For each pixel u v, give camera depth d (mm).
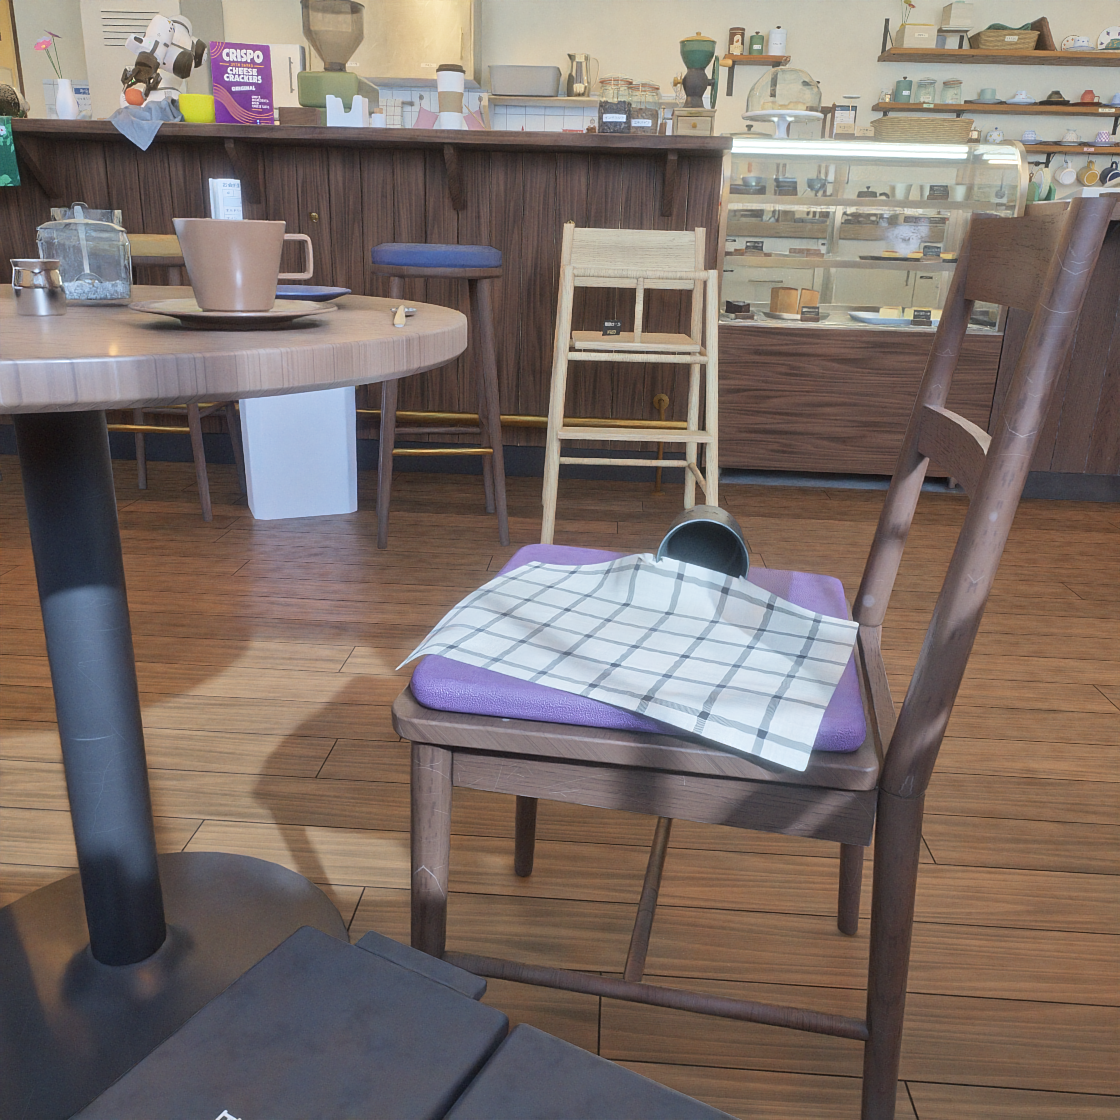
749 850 1299
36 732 1541
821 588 982
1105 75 4862
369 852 1270
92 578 859
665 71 4975
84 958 995
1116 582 2400
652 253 2623
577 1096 394
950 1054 980
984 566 643
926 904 1203
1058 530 2831
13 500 2804
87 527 845
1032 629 2086
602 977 822
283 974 453
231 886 1164
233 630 1952
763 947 1121
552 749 739
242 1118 379
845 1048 984
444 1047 415
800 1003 1040
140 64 3500
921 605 2205
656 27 4915
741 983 1065
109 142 3005
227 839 1287
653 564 914
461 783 790
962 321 913
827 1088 936
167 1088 391
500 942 1116
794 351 3077
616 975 1071
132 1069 400
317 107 3029
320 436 2678
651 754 727
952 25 4637
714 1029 1002
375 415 3036
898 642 1995
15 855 1241
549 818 1356
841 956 1110
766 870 1258
